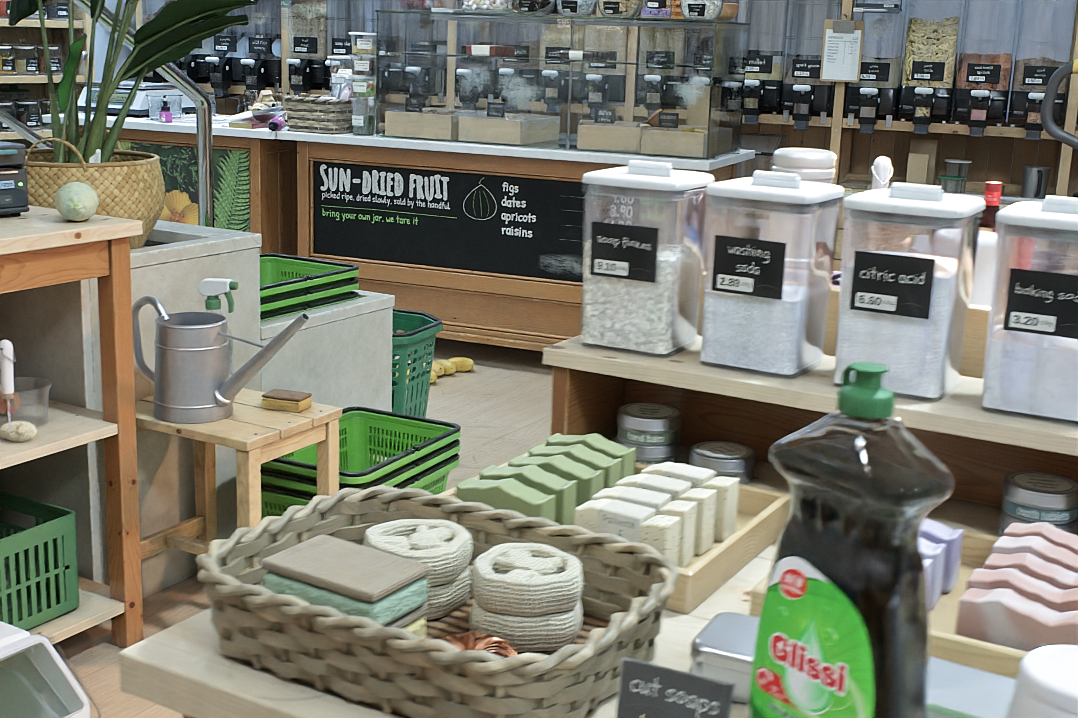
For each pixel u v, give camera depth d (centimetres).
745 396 132.0
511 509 117.0
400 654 87.5
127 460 262.5
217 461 308.6
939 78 571.7
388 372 362.0
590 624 103.8
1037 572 103.6
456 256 506.7
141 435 286.7
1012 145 613.5
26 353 278.5
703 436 150.9
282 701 91.7
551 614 98.6
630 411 143.7
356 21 708.8
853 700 76.1
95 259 249.1
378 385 358.9
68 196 245.3
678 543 112.0
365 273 522.2
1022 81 562.2
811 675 78.7
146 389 286.0
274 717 91.1
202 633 101.4
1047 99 314.2
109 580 284.9
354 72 507.5
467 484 120.0
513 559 101.9
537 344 498.0
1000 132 571.1
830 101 591.5
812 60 587.6
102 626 280.2
